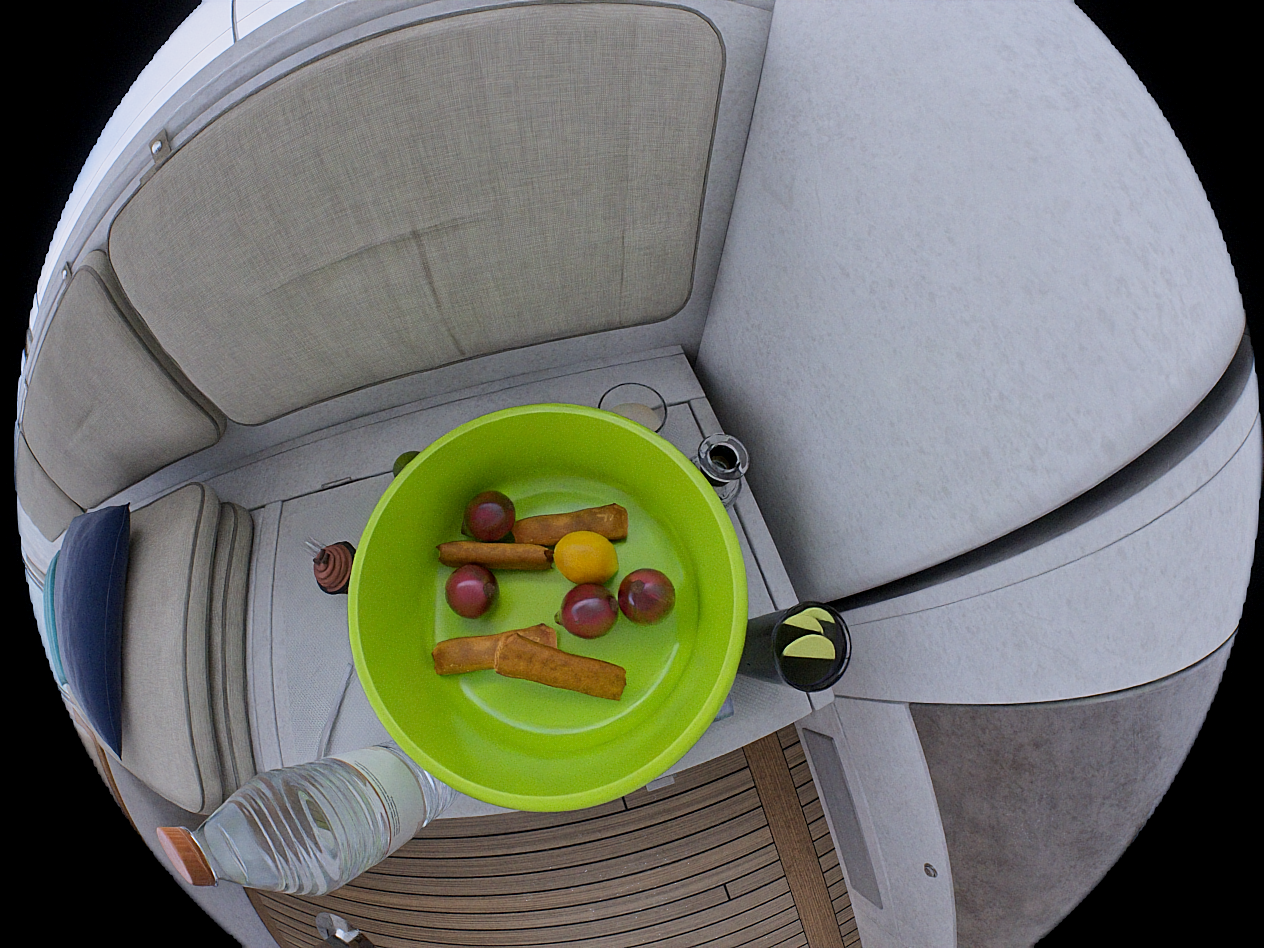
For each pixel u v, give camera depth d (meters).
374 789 0.150
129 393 0.180
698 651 0.311
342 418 0.469
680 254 0.371
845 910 0.360
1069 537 0.130
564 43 0.167
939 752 0.230
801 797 0.533
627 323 0.434
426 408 0.495
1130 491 0.093
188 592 0.219
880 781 0.316
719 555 0.305
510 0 0.148
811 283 0.293
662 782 0.287
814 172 0.238
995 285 0.136
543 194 0.269
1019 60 0.051
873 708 0.339
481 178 0.239
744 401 0.480
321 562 0.302
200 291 0.179
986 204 0.122
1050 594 0.142
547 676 0.295
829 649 0.228
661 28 0.172
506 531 0.375
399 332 0.328
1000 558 0.195
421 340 0.345
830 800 0.431
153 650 0.155
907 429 0.232
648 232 0.334
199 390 0.258
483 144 0.215
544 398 0.511
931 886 0.176
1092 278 0.079
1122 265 0.060
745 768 0.573
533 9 0.143
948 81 0.100
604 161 0.259
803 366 0.340
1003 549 0.212
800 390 0.355
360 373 0.353
